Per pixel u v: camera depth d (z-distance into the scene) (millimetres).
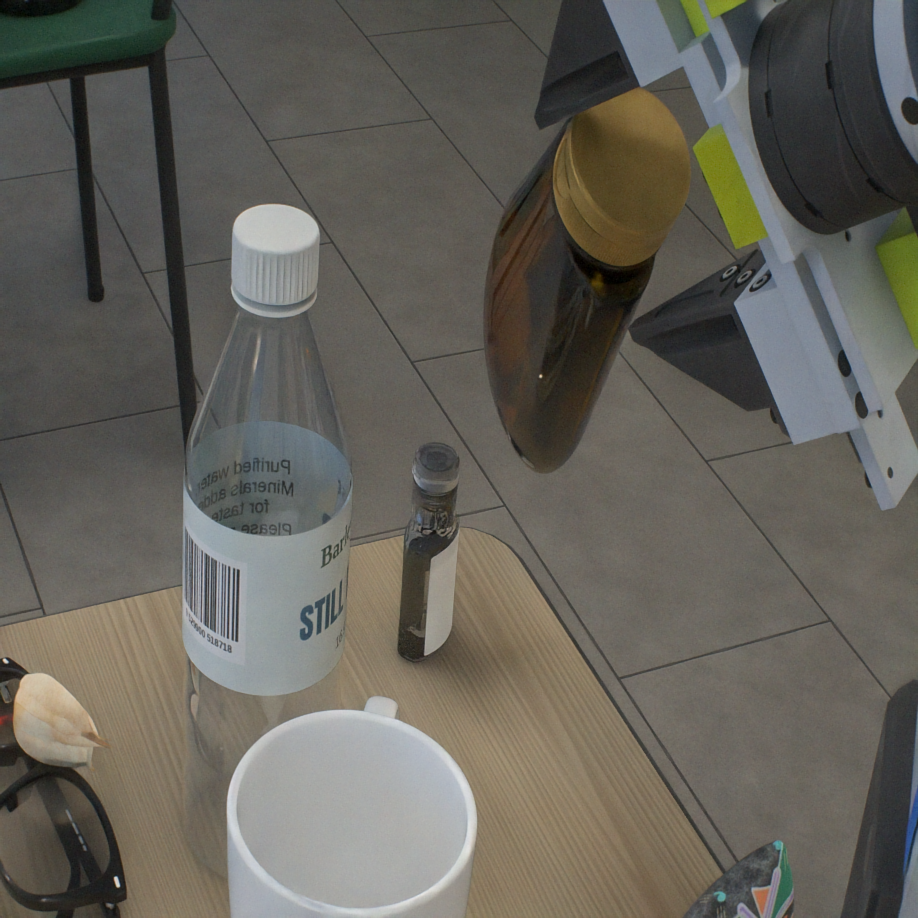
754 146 571
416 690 854
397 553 926
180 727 823
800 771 2103
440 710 845
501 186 3066
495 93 3324
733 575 2358
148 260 2800
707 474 2515
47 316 2665
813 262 587
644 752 837
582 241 656
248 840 658
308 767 673
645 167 650
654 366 2702
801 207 573
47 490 2366
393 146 3138
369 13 3537
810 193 566
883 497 625
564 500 2444
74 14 2167
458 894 623
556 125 3251
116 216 2890
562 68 632
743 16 574
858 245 595
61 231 2844
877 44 529
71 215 2882
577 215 650
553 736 839
